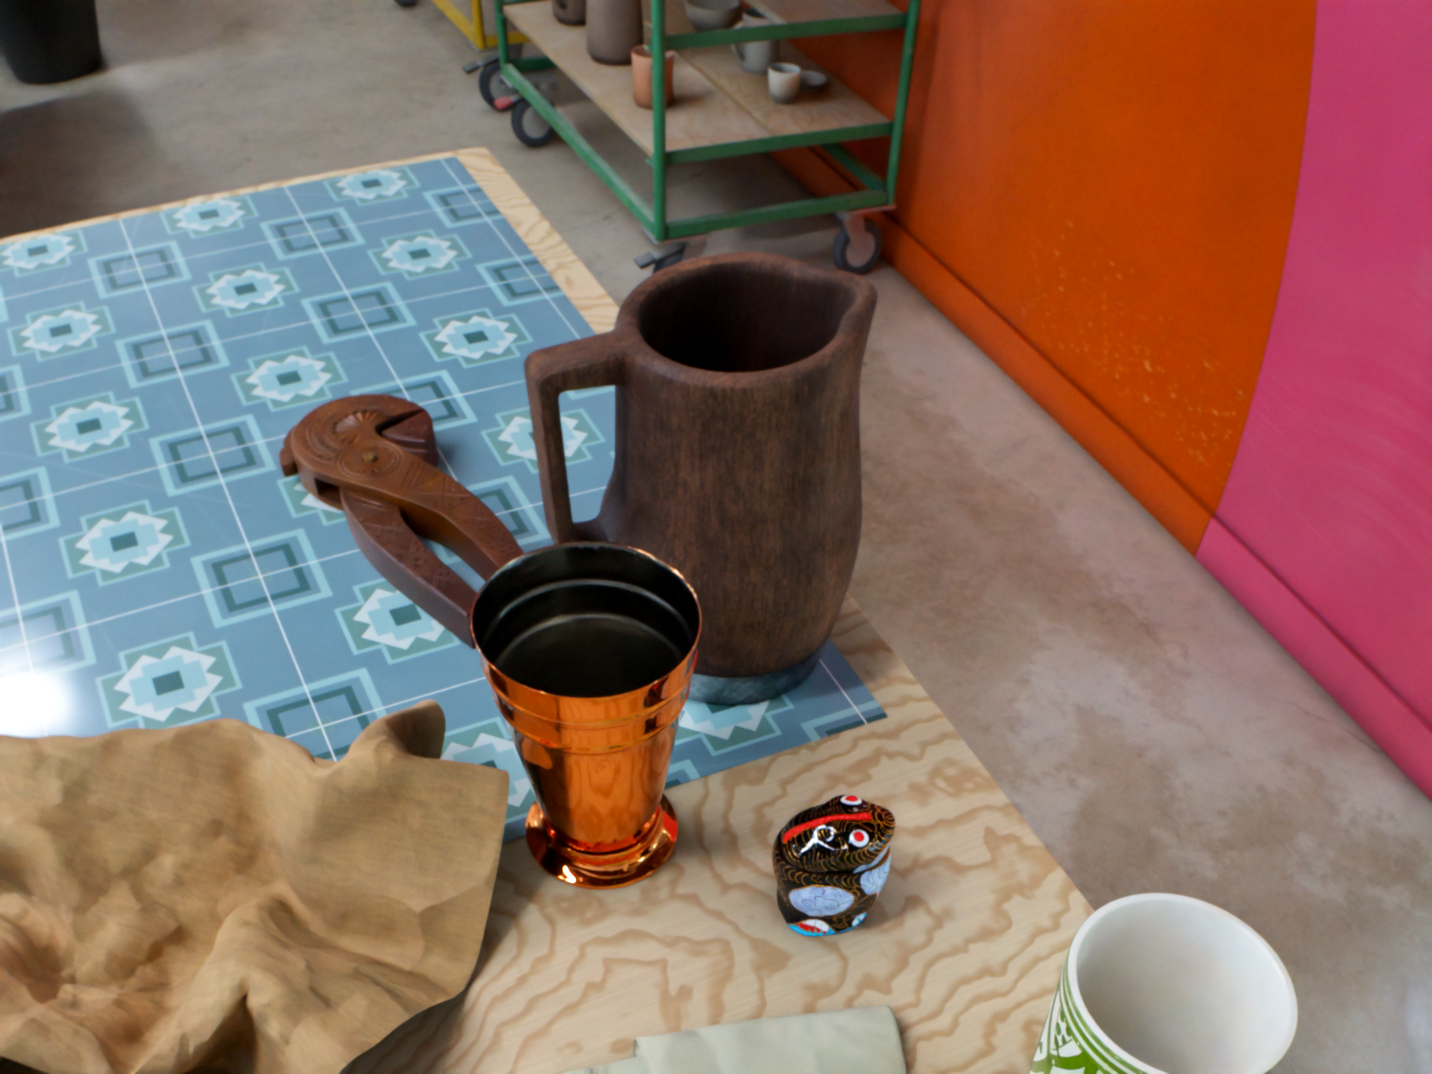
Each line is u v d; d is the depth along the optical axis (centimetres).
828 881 51.2
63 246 81.5
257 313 77.6
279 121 288.0
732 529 51.4
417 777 48.5
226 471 68.6
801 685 62.2
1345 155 158.5
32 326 75.8
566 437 72.0
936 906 55.5
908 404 235.5
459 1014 50.9
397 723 50.7
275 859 52.9
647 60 222.4
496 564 62.1
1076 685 196.4
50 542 64.6
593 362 46.8
